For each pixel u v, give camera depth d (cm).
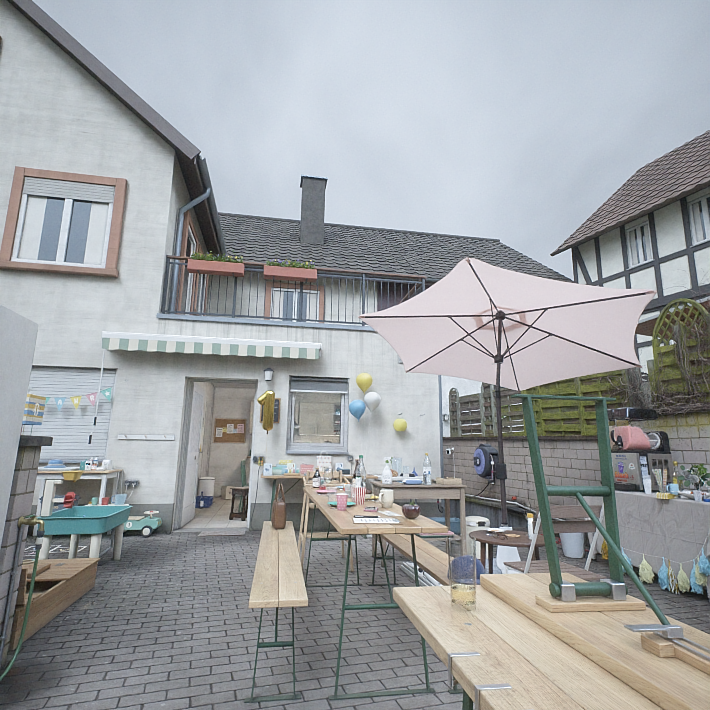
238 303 1130.0
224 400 1094.1
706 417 455.3
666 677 68.0
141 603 335.7
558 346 511.6
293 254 1281.6
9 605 241.0
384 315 490.2
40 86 704.7
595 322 443.1
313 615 314.9
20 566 252.6
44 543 396.3
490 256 1517.6
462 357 570.0
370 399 657.4
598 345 483.4
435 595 111.9
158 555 482.4
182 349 638.2
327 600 346.3
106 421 633.6
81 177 679.9
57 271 647.7
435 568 254.8
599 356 501.6
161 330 663.0
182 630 287.2
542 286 398.5
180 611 320.0
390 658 252.8
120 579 395.2
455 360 576.5
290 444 673.4
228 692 216.0
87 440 625.0
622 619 90.9
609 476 104.9
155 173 708.2
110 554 485.6
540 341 515.6
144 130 718.9
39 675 231.5
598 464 598.4
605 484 105.9
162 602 338.0
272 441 658.3
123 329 654.4
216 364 666.5
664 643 74.9
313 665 243.3
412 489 466.1
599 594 97.7
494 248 1673.9
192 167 732.8
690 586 401.7
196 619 305.6
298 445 675.1
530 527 318.1
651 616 93.1
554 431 713.4
